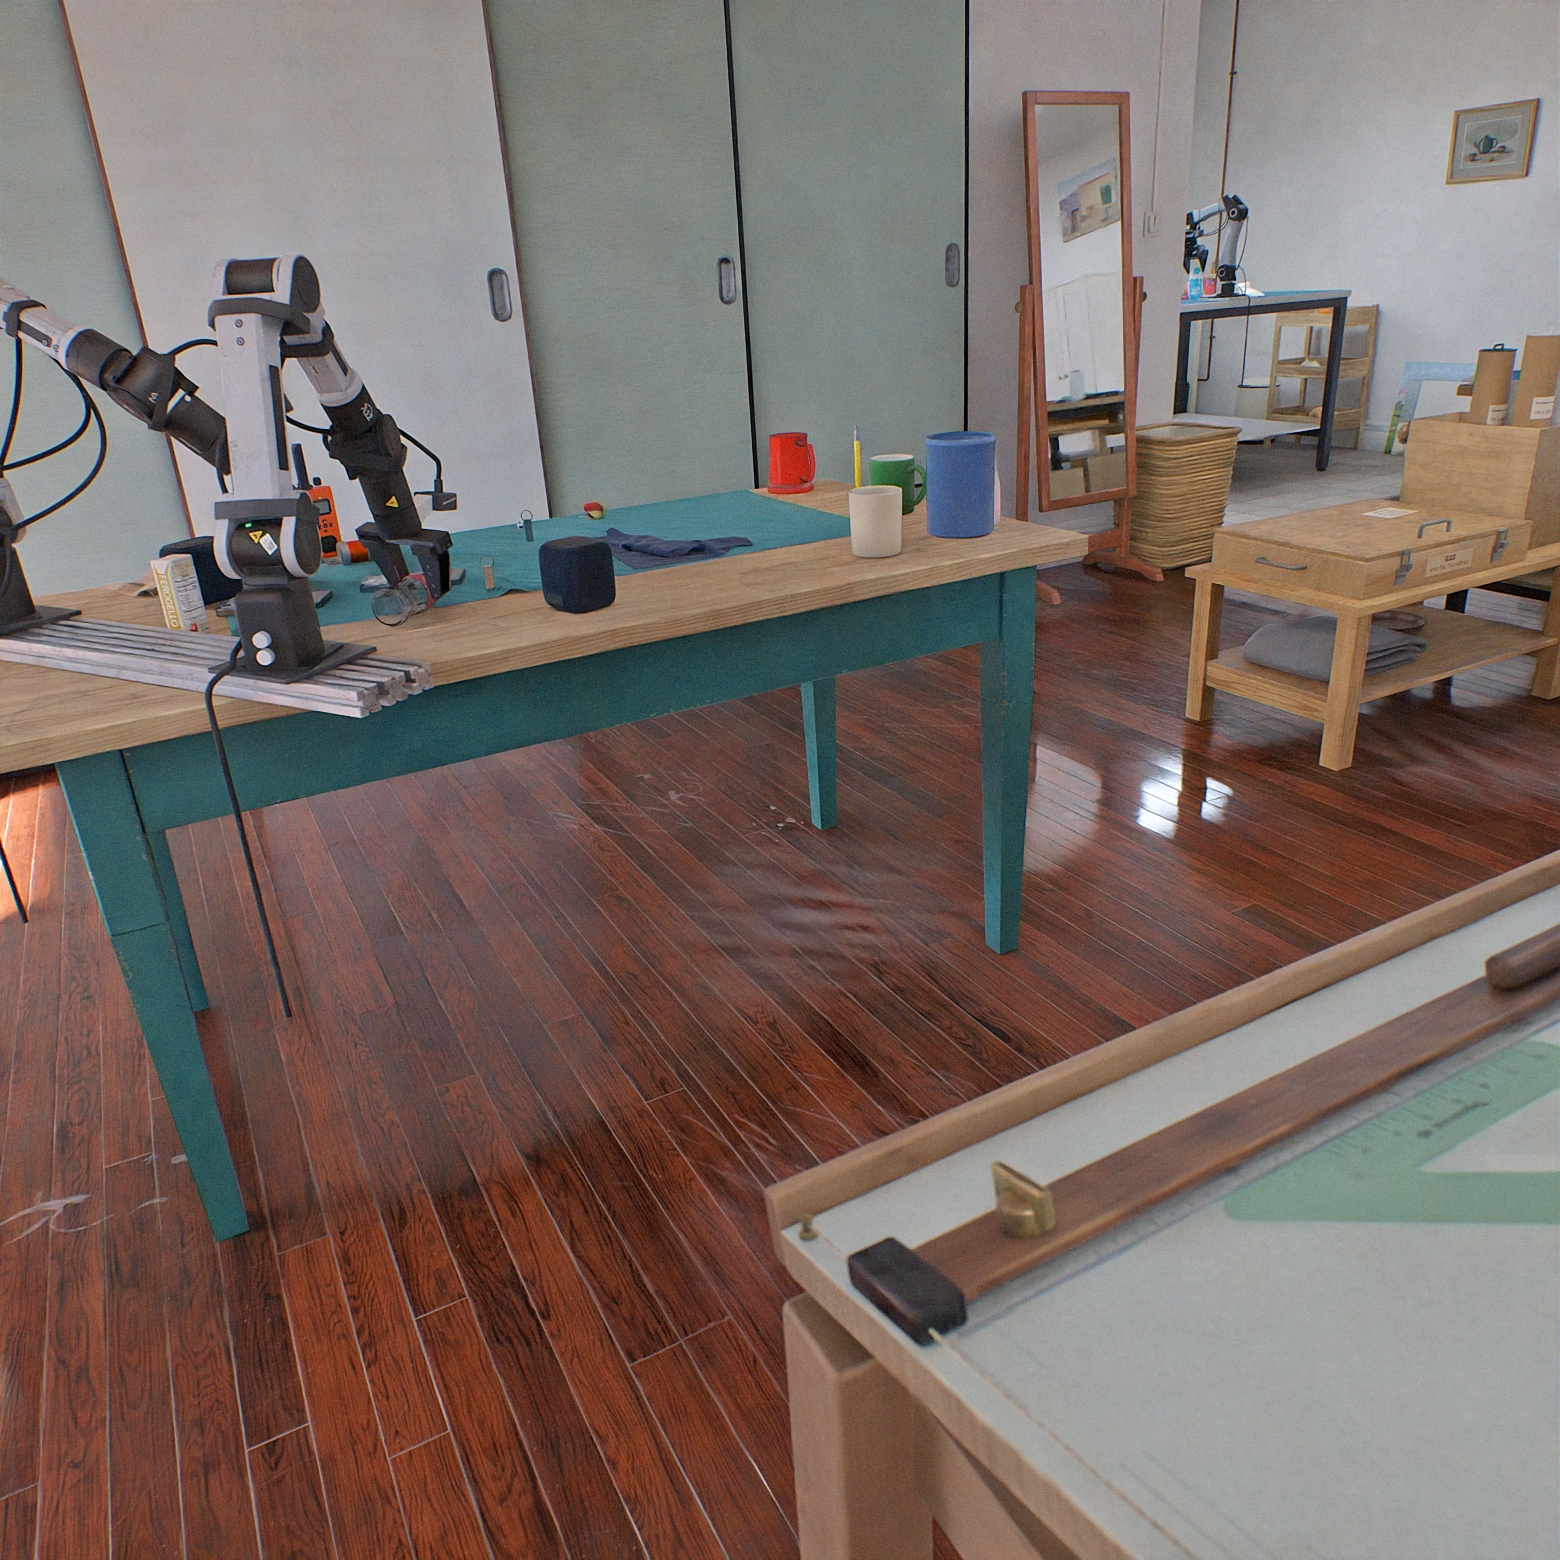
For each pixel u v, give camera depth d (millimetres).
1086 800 2731
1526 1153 490
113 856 1374
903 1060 1878
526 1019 2046
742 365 3877
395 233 3249
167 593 1568
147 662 1393
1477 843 2427
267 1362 1413
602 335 3633
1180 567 4675
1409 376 6649
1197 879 2359
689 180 3609
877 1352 467
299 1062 1970
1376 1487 343
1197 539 4649
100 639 1496
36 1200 1698
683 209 3628
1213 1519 342
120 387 1396
